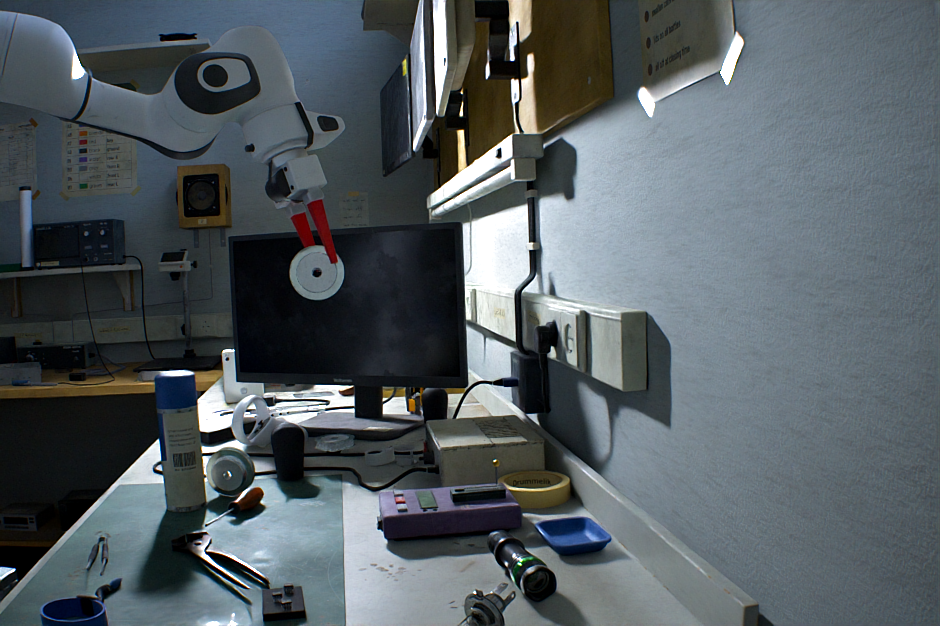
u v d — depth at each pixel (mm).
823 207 522
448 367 1418
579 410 1142
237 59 939
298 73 2817
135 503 1051
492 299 1599
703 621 653
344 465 1264
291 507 1037
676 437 799
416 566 828
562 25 1054
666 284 809
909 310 436
